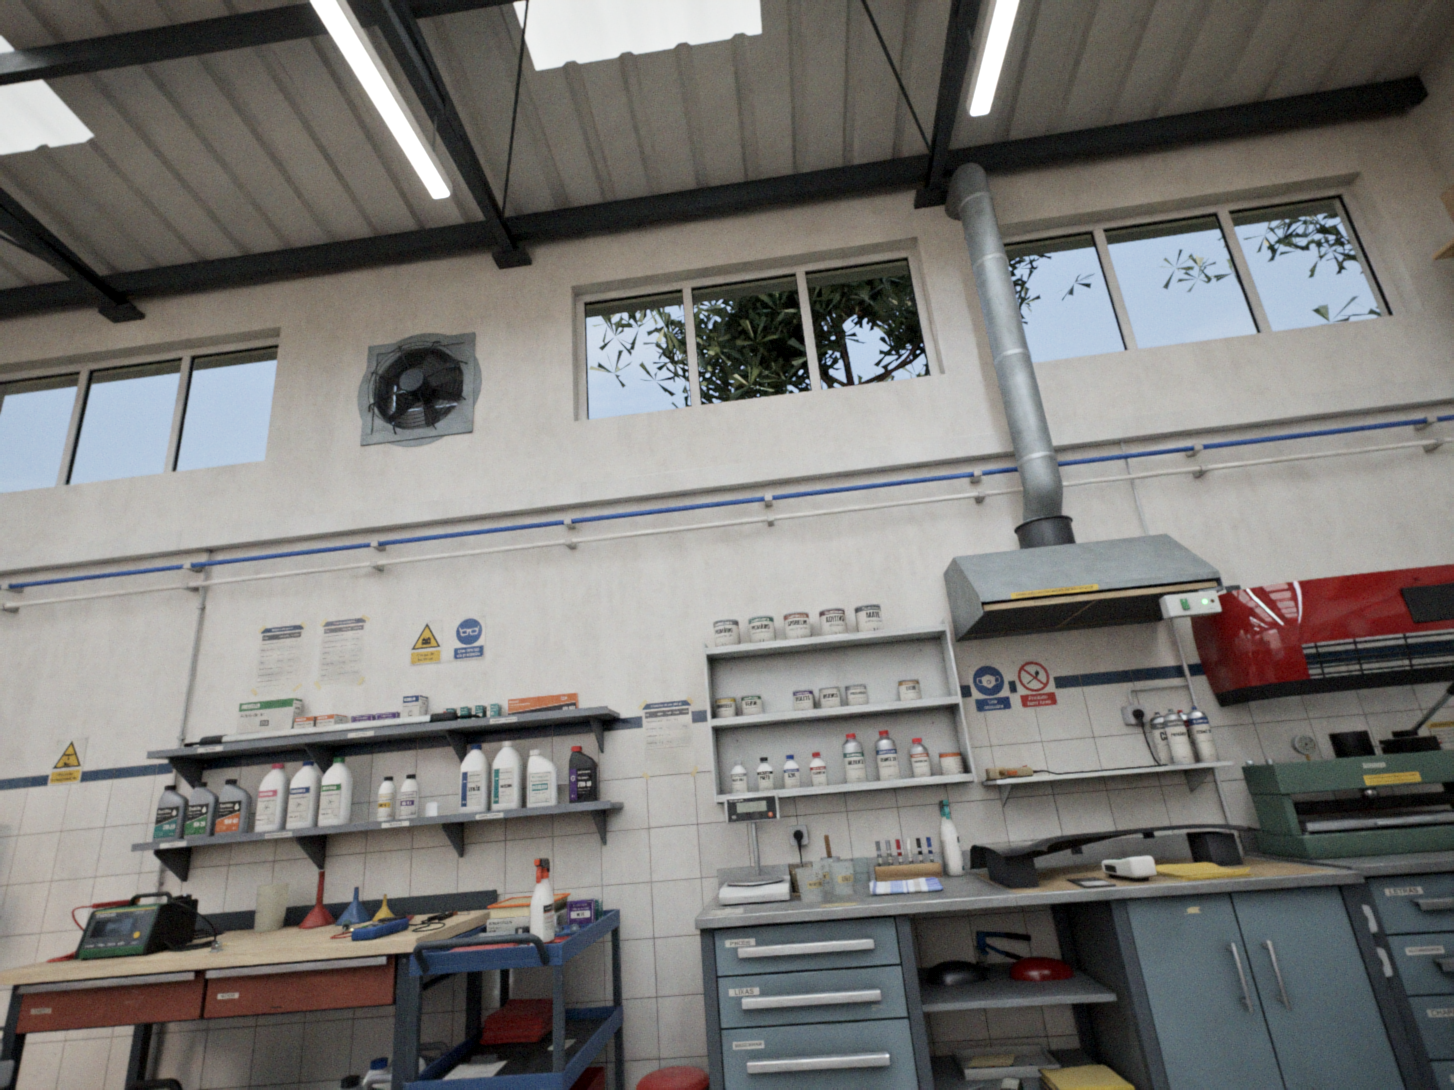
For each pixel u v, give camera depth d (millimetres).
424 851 3074
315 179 3680
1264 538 3105
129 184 3660
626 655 3241
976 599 2694
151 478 3795
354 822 3143
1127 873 2245
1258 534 3112
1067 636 3066
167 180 3640
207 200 3778
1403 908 2195
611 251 3933
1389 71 3560
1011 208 3747
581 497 3436
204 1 2984
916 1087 2083
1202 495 3189
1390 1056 1995
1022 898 2169
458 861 3049
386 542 3456
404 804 2984
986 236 3363
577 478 3536
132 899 2713
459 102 3391
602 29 3160
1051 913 2762
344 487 3658
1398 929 2180
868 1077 2103
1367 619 2586
